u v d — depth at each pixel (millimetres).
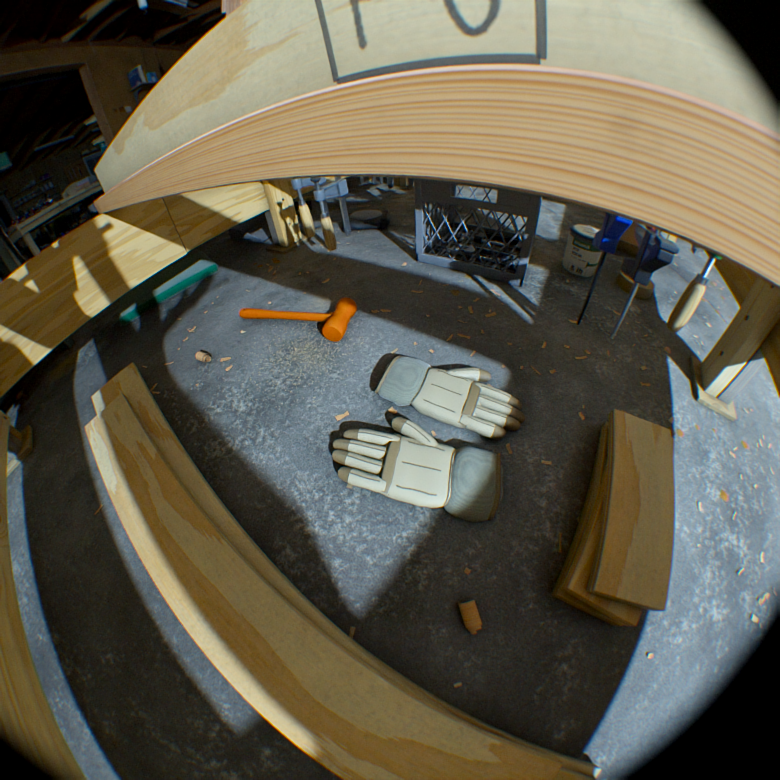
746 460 214
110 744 119
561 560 268
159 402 604
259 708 173
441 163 85
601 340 508
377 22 82
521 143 64
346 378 565
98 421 513
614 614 166
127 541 375
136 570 338
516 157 68
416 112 77
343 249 989
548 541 292
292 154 122
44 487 461
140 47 2130
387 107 81
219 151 151
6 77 880
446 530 340
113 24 1553
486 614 251
